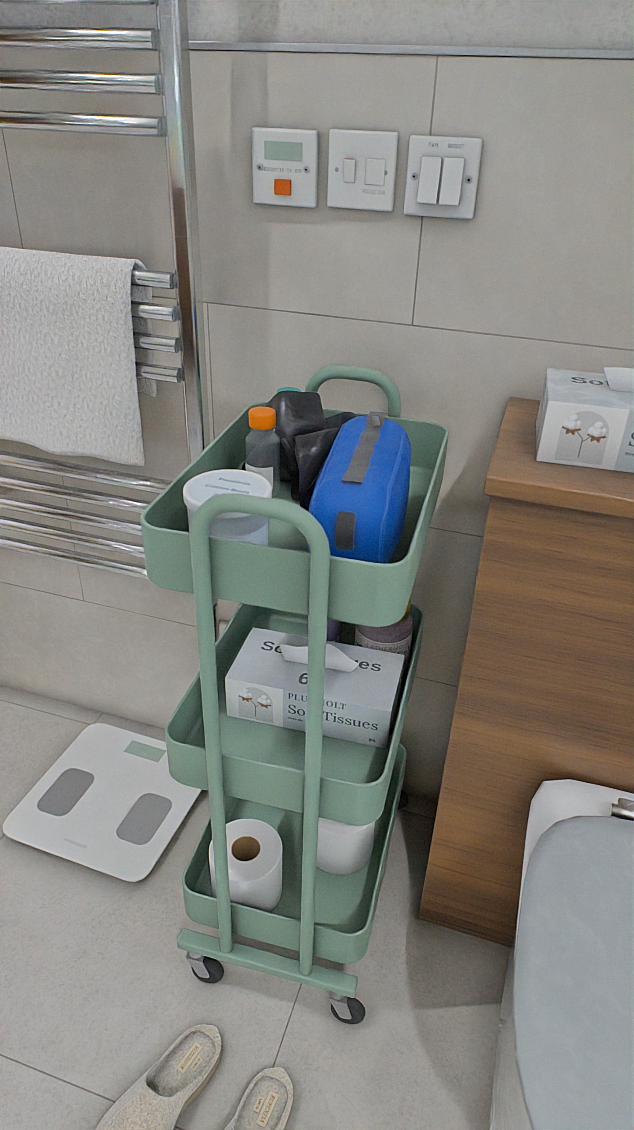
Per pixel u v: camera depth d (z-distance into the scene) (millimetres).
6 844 1329
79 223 1061
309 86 885
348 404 1075
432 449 1010
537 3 789
